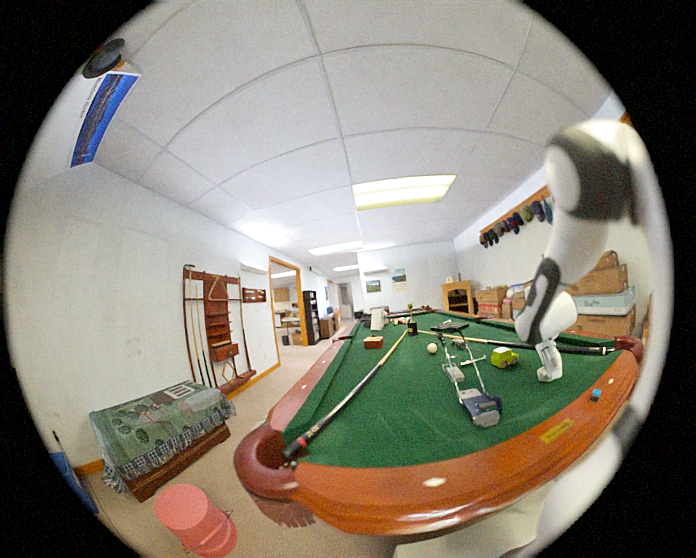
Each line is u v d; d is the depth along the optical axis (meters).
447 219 2.517
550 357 0.220
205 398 0.865
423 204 2.037
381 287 4.028
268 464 0.260
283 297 8.629
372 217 2.386
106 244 0.560
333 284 8.527
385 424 0.359
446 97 0.578
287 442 0.311
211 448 0.756
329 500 0.137
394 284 3.968
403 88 0.579
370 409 0.441
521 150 0.787
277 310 8.763
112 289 0.616
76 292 0.319
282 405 0.440
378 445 0.286
